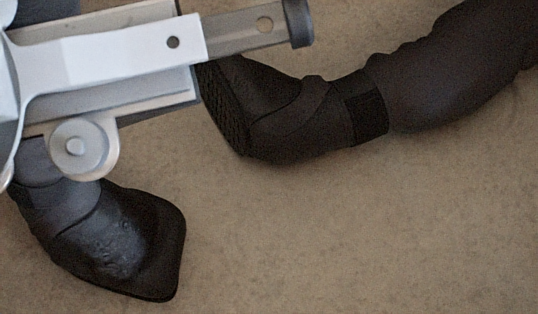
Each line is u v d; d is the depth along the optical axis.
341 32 0.626
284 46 0.622
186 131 0.596
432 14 0.632
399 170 0.585
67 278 0.556
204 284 0.554
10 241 0.565
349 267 0.558
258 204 0.575
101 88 0.274
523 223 0.570
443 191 0.579
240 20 0.272
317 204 0.575
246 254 0.562
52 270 0.558
